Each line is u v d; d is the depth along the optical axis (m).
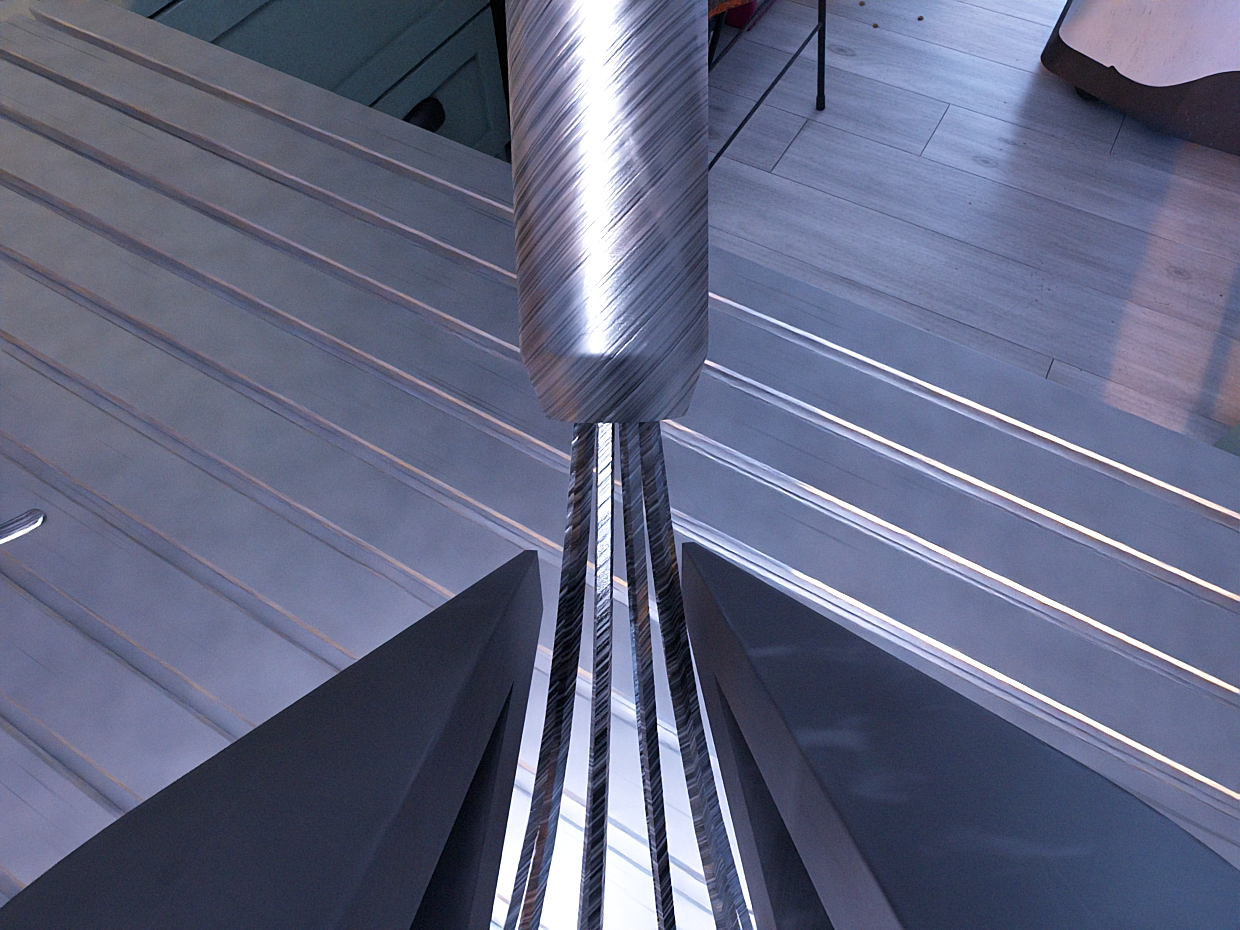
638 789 0.345
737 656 0.075
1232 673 0.369
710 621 0.087
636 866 0.330
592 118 0.076
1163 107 1.550
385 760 0.058
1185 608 0.385
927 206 1.557
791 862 0.074
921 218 1.540
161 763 0.351
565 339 0.081
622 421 0.084
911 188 1.583
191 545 0.405
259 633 0.381
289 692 0.367
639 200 0.078
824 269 1.474
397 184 0.542
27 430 0.441
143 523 0.413
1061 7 1.902
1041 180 1.593
